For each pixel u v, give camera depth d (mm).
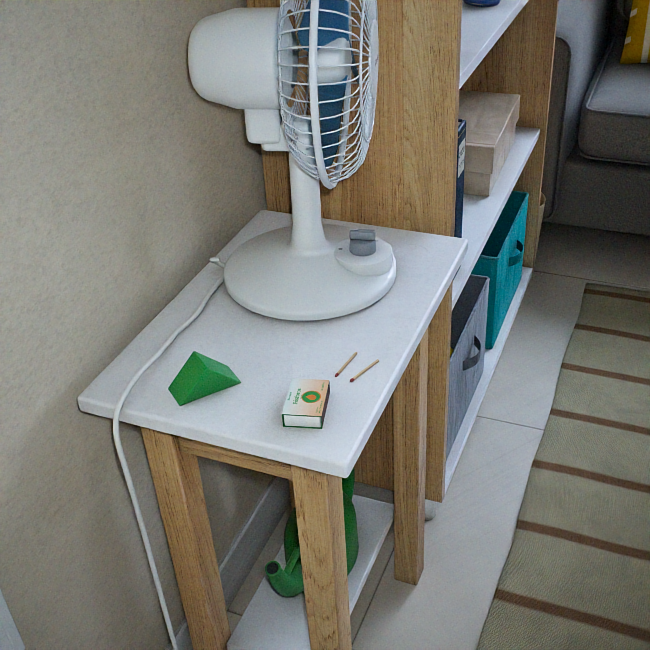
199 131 1061
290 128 904
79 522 966
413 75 1053
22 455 852
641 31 2149
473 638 1322
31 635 917
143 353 932
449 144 1085
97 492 990
